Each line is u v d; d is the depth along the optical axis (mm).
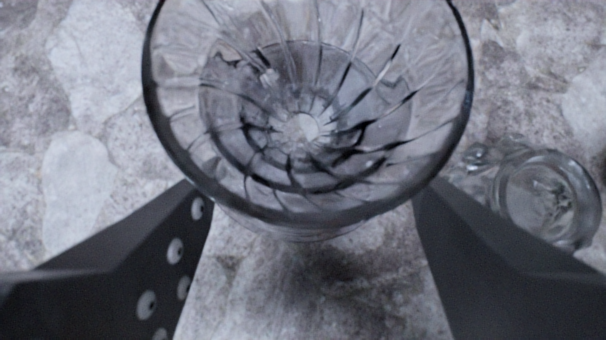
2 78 187
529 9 209
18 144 181
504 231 85
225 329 168
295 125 189
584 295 57
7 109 184
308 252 177
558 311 62
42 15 195
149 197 179
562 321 62
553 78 201
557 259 76
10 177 178
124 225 88
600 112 198
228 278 173
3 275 61
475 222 89
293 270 175
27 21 194
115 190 179
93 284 68
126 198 178
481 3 208
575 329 59
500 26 206
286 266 175
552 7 210
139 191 179
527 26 207
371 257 177
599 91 200
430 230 109
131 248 80
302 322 170
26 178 178
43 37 193
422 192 113
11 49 191
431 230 108
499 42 204
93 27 195
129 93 189
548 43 205
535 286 67
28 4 196
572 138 194
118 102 187
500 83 199
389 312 173
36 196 176
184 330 167
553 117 196
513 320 74
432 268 110
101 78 190
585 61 204
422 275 177
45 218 175
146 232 86
